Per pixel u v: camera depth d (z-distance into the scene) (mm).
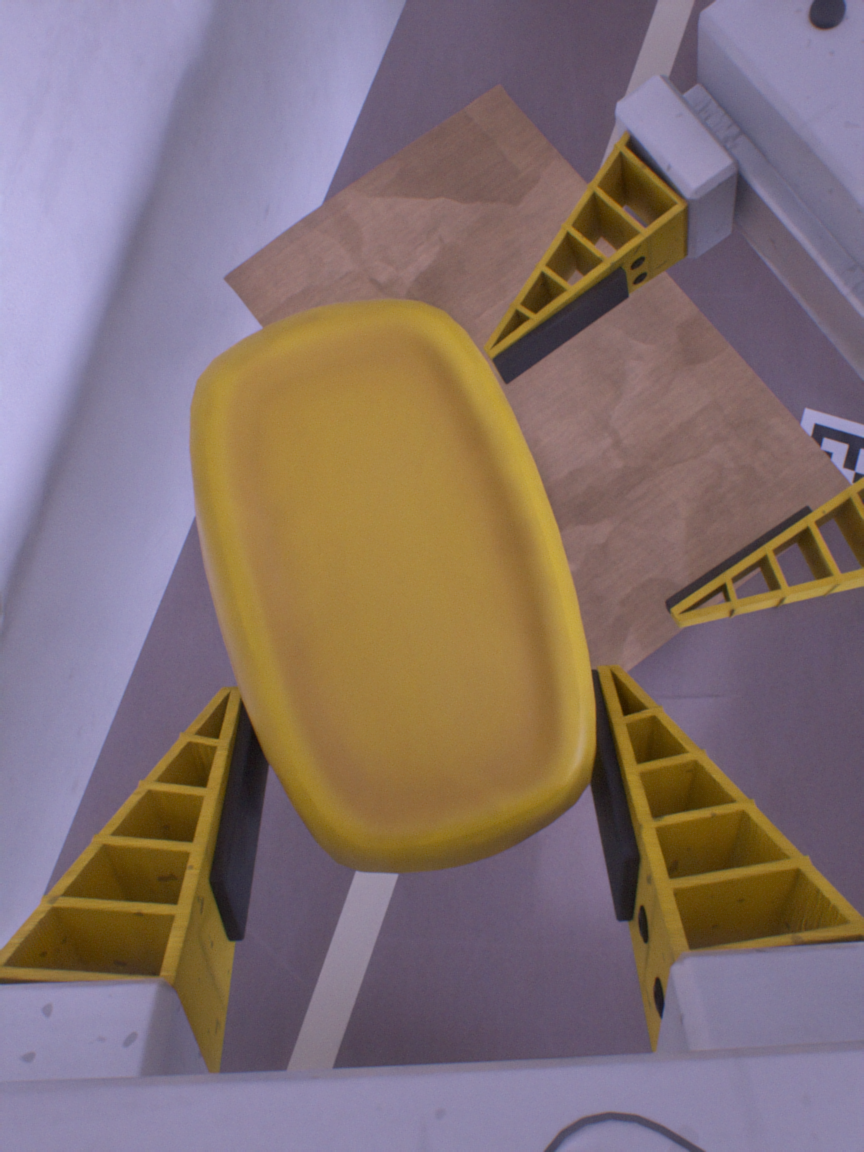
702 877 103
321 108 907
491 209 558
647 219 214
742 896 105
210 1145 66
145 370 687
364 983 480
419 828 110
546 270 200
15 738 637
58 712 691
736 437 524
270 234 863
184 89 633
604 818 123
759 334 536
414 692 112
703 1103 67
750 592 509
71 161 528
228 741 127
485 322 544
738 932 109
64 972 98
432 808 111
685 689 501
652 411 529
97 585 701
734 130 192
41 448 576
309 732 111
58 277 546
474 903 485
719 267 545
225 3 657
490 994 476
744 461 521
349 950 483
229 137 722
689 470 522
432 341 115
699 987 89
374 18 994
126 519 721
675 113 191
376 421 115
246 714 133
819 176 174
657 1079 68
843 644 501
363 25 965
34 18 464
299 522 114
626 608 509
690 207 193
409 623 113
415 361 116
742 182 194
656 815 123
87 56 516
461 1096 68
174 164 647
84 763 760
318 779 110
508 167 562
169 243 671
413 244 556
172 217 665
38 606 622
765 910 107
